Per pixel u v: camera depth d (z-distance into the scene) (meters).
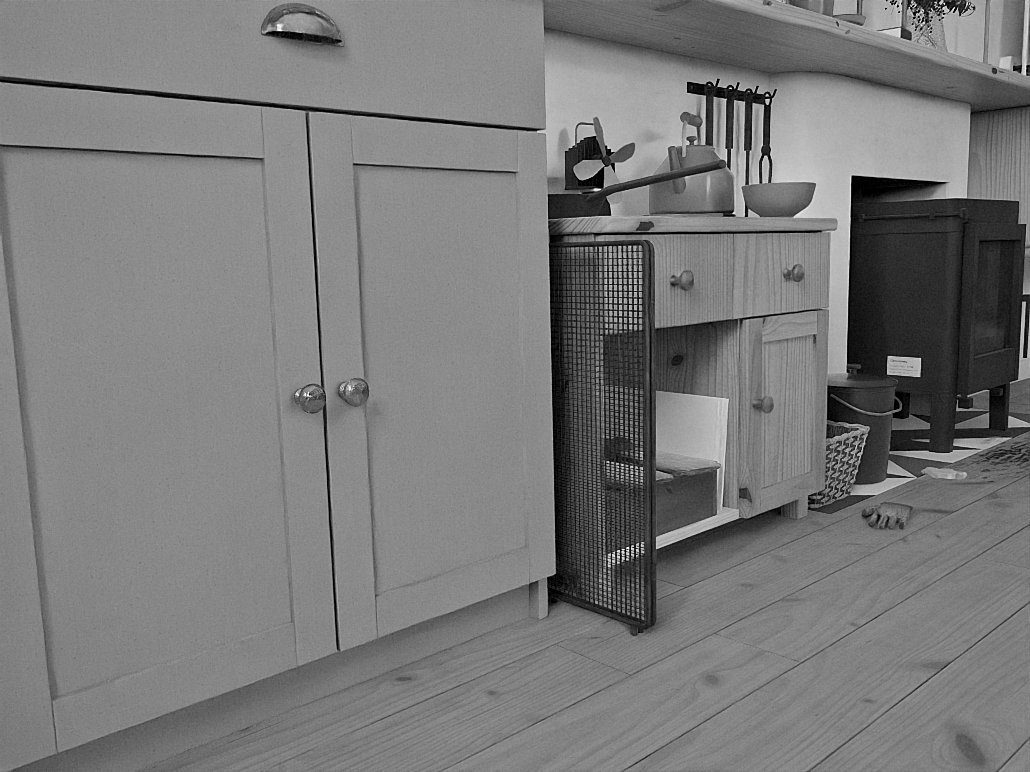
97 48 0.888
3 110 0.838
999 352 2.534
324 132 1.062
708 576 1.573
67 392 0.905
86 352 0.913
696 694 1.160
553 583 1.459
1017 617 1.369
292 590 1.087
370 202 1.122
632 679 1.205
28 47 0.848
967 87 2.572
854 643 1.295
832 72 2.291
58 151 0.880
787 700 1.138
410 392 1.188
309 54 1.041
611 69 1.905
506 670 1.240
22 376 0.876
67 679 0.929
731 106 2.128
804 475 1.823
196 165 0.972
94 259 0.911
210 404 1.006
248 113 0.998
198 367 0.993
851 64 2.195
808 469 1.847
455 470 1.252
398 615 1.197
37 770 0.947
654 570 1.308
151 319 0.954
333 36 1.032
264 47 1.003
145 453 0.962
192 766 1.025
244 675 1.054
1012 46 3.322
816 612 1.407
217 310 1.002
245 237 1.016
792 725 1.079
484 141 1.225
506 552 1.330
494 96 1.230
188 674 1.008
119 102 0.906
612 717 1.109
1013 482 2.129
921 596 1.459
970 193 3.105
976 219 2.422
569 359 1.443
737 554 1.681
